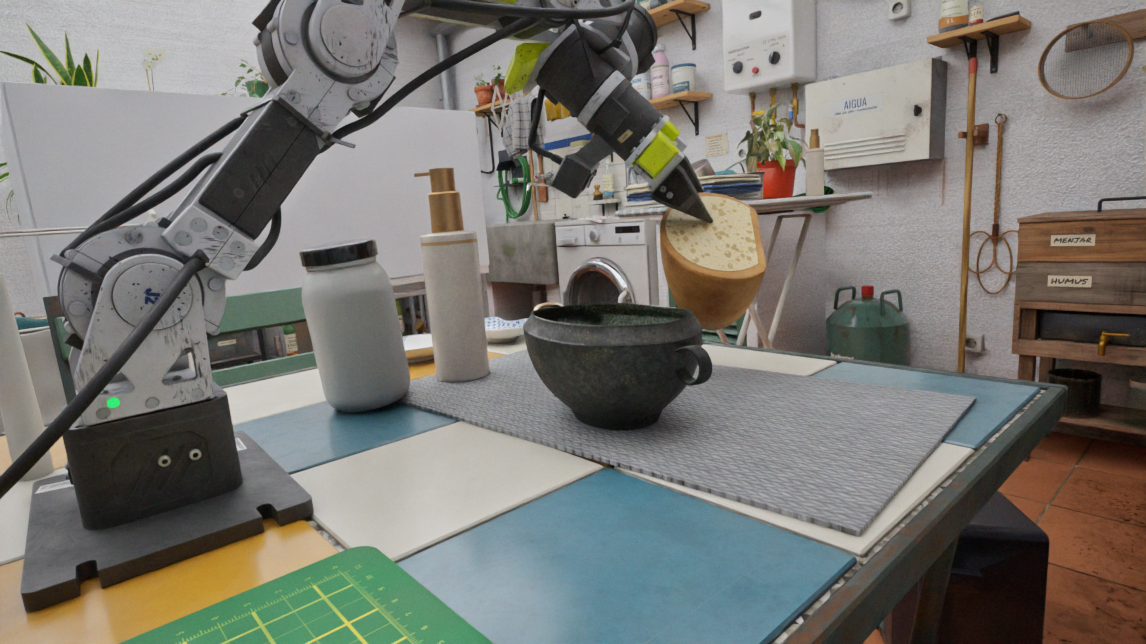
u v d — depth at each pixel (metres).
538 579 0.273
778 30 2.470
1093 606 1.282
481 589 0.269
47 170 1.578
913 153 2.223
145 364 0.338
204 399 0.358
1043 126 2.058
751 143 1.947
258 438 0.495
